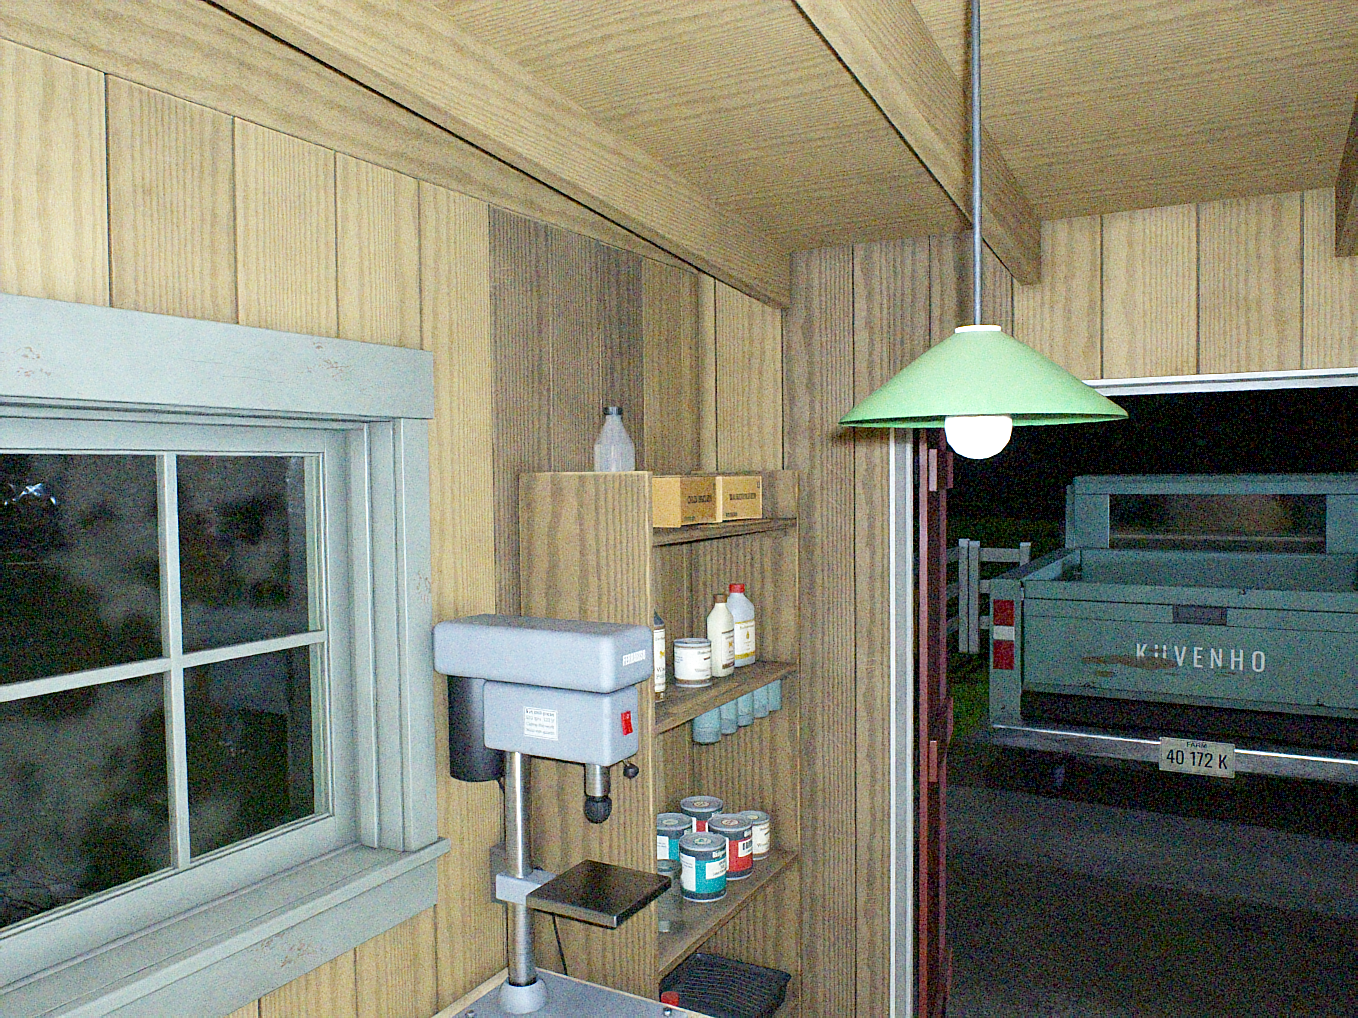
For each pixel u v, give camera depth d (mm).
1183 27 1422
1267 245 2050
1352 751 5051
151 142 1343
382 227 1710
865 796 2520
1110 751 4606
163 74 1355
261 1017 1508
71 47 1246
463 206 1885
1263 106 1655
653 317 2494
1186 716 4563
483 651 1722
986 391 823
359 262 1666
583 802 1983
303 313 1568
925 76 1445
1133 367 2183
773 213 2276
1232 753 4361
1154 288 2156
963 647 10132
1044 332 2269
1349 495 6041
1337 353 1998
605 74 1633
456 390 1874
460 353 1882
